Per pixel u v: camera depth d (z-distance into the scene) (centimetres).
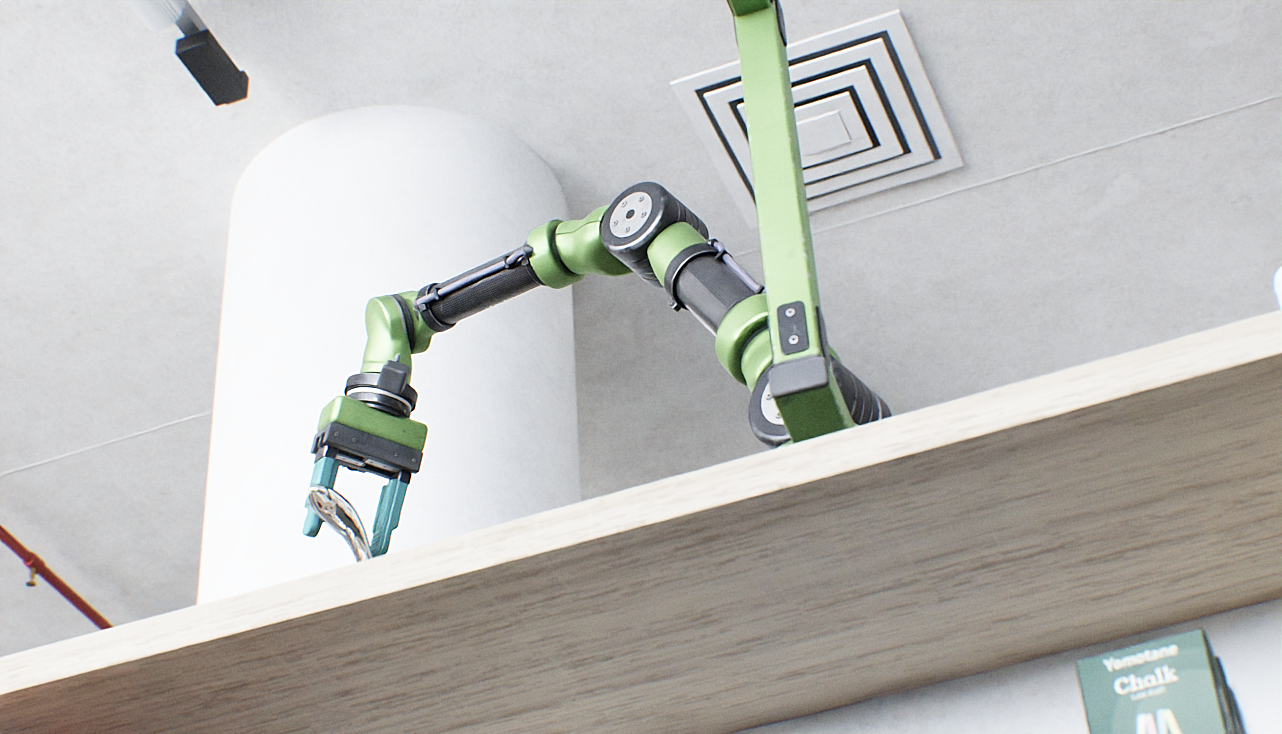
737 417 673.1
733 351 180.3
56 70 547.5
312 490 201.7
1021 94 572.8
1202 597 149.0
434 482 492.3
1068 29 555.8
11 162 571.5
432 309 210.8
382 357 211.4
